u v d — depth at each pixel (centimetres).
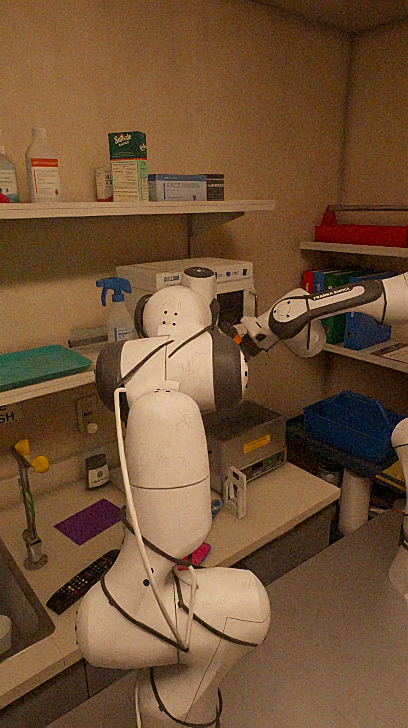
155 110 144.9
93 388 155.3
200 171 160.6
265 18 161.7
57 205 103.8
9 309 132.2
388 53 180.8
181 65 146.6
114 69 134.0
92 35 128.1
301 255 203.3
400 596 108.7
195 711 62.7
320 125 191.1
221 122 161.0
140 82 139.7
